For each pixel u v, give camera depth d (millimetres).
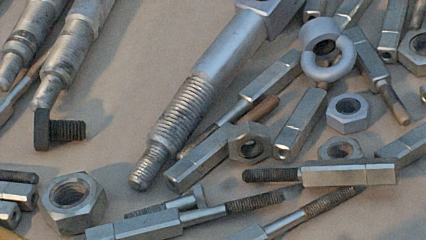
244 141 396
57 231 394
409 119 403
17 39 469
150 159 404
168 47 474
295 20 473
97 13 480
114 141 432
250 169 397
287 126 407
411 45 433
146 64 468
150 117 439
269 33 448
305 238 374
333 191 381
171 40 478
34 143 424
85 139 436
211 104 427
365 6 466
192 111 416
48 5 490
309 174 383
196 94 419
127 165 420
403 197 381
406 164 390
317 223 379
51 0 492
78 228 392
